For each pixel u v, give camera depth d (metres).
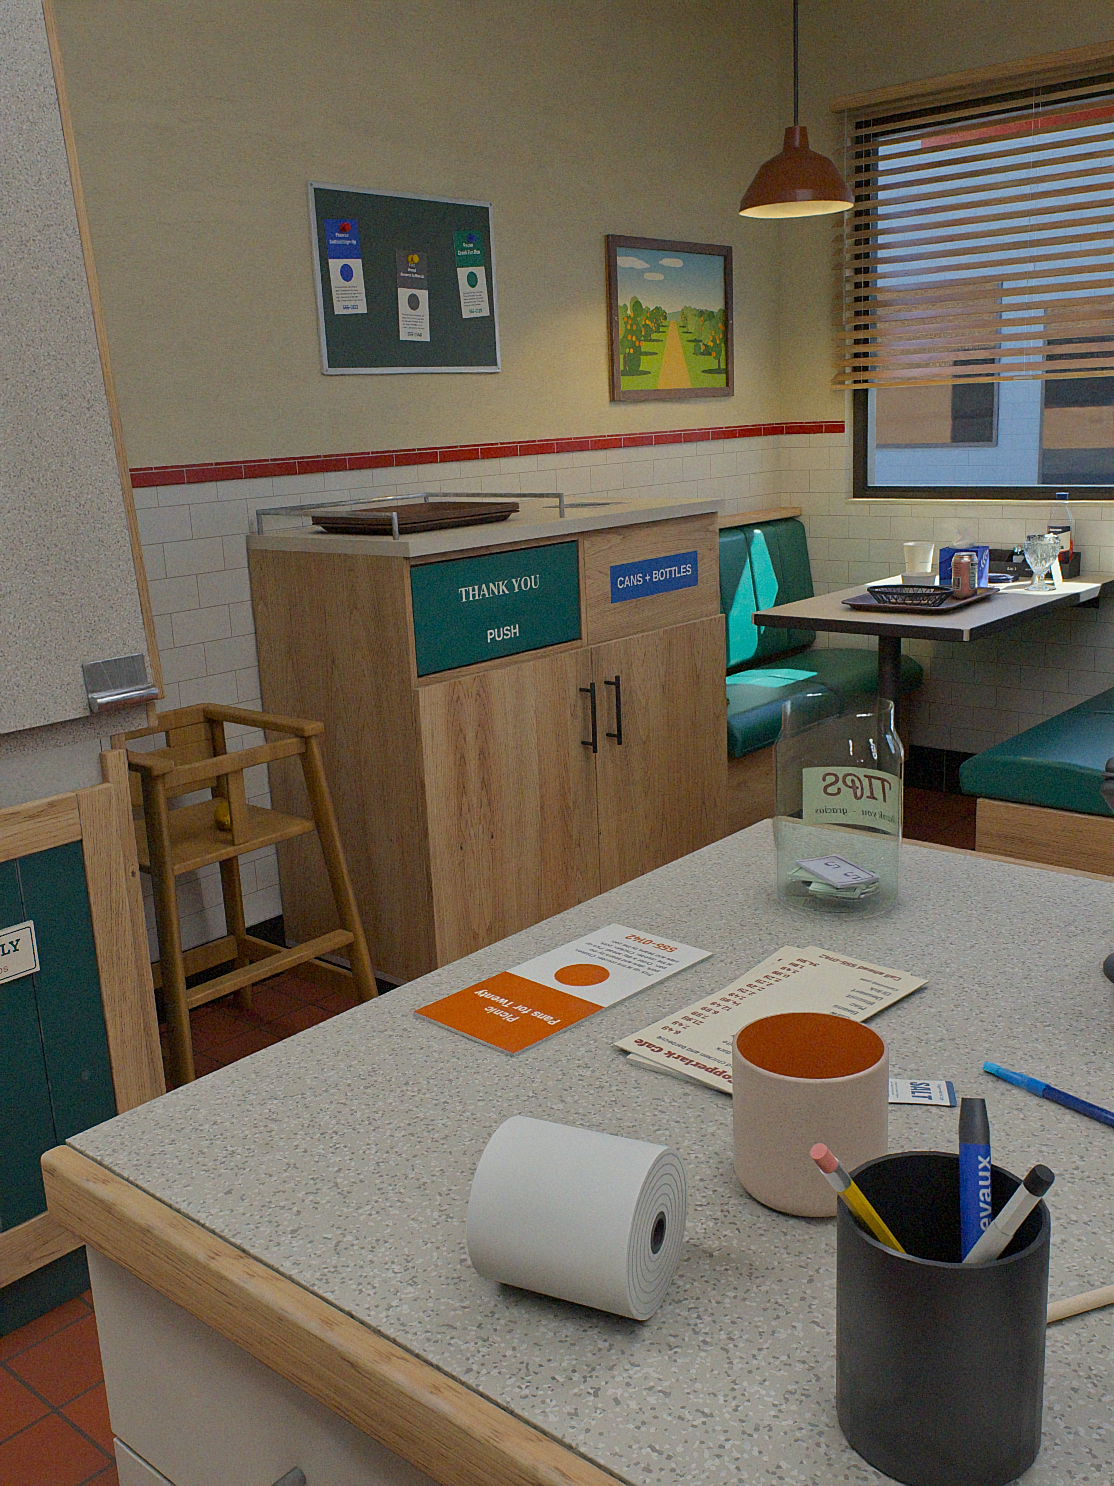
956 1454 0.509
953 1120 0.778
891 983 0.950
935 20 4.051
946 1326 0.497
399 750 2.873
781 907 1.116
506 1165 0.624
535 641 3.082
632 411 4.062
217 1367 0.739
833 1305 0.625
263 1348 0.661
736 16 4.210
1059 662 4.201
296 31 3.016
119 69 2.715
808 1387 0.574
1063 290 3.919
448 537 2.803
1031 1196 0.480
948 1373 0.501
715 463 4.414
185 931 3.084
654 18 3.921
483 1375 0.590
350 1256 0.678
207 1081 0.865
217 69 2.880
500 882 3.060
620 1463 0.537
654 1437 0.550
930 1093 0.805
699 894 1.154
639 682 3.358
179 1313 0.755
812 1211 0.683
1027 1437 0.518
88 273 1.946
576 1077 0.849
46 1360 1.971
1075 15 3.795
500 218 3.556
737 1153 0.710
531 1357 0.600
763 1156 0.688
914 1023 0.900
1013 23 3.907
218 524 3.019
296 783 3.138
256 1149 0.782
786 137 3.549
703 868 1.218
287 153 3.037
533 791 3.107
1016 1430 0.513
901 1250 0.532
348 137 3.157
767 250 4.490
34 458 1.895
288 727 2.657
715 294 4.289
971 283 4.088
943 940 1.034
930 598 3.544
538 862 3.151
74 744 1.996
